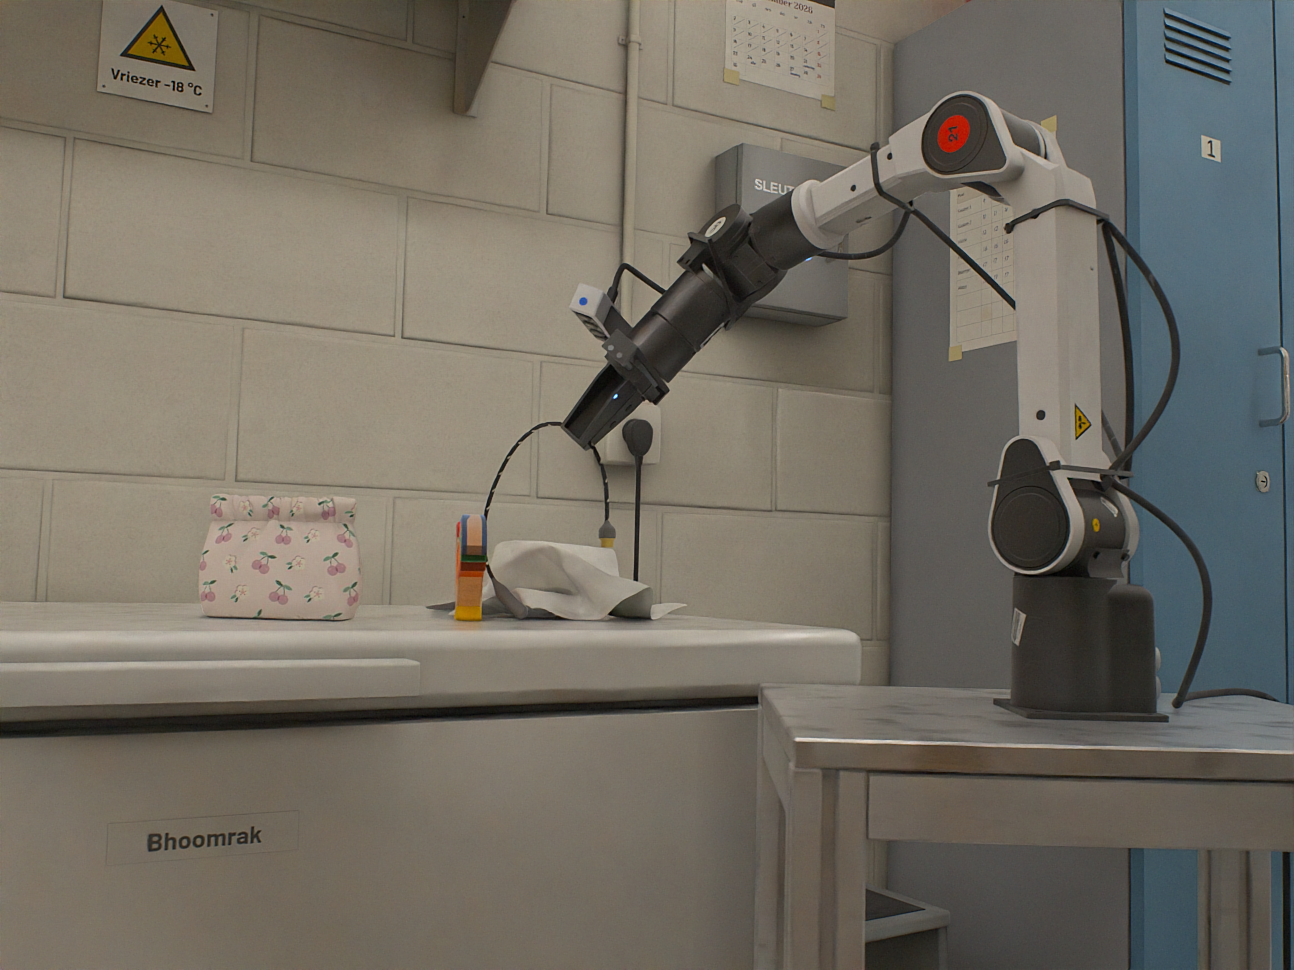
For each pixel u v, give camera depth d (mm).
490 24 1517
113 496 1357
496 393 1593
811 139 1878
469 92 1574
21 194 1327
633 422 1619
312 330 1481
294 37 1487
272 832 790
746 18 1824
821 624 1832
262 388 1445
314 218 1487
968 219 1782
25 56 1336
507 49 1627
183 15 1420
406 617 1071
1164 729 704
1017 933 1618
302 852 799
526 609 1051
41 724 745
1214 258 1580
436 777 847
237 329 1437
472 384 1577
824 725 690
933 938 1618
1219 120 1602
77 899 732
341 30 1519
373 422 1510
